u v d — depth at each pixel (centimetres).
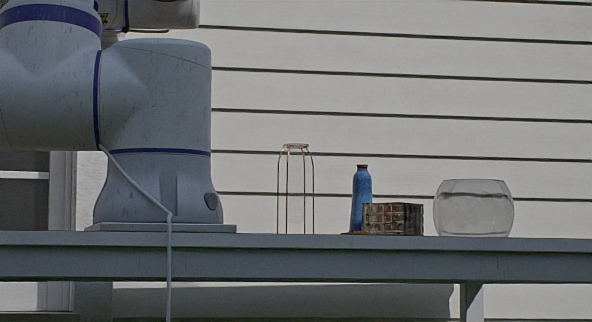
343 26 373.3
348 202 370.7
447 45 379.8
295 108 368.8
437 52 378.8
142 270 219.9
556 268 236.3
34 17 228.5
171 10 289.5
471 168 378.5
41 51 226.9
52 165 364.0
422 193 374.4
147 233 219.5
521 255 235.0
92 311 351.8
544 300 379.7
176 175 224.8
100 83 225.5
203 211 224.9
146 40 226.4
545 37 385.1
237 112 366.3
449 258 232.0
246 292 362.9
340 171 370.6
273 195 366.7
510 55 383.1
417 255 230.7
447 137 377.5
